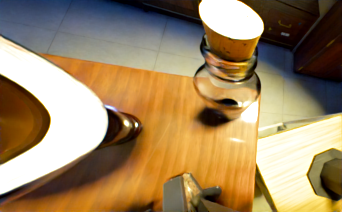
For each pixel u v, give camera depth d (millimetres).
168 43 867
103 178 86
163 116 103
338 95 1296
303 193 298
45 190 77
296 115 1091
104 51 746
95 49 735
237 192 110
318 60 915
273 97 1051
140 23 834
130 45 794
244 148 119
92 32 744
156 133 99
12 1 661
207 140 110
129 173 90
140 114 98
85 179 83
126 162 91
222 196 106
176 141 103
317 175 308
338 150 343
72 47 704
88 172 84
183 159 102
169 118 104
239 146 118
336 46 762
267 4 768
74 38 714
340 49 787
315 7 773
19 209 73
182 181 83
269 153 289
